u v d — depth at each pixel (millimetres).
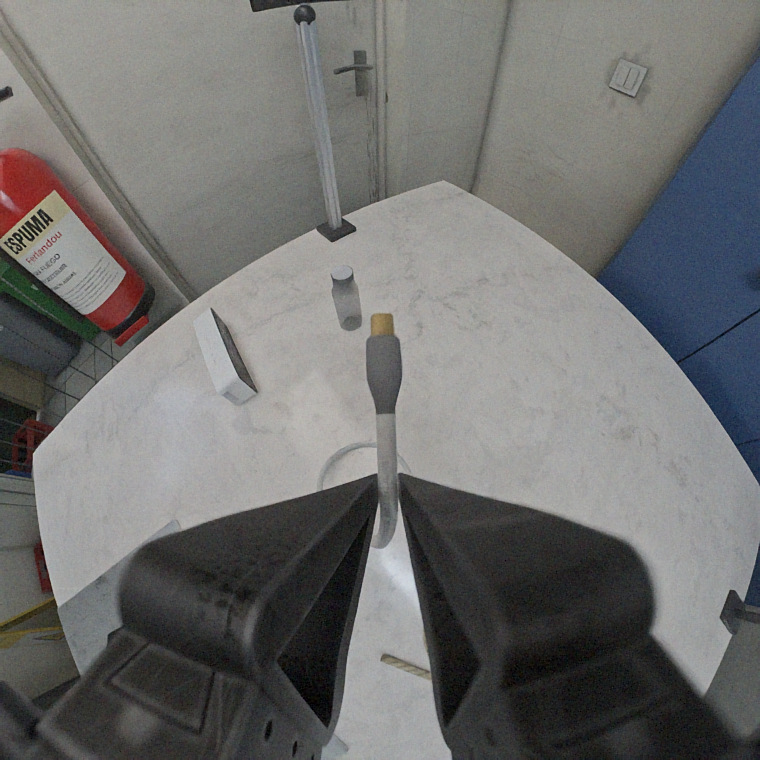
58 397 1136
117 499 259
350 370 345
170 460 291
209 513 264
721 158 135
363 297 397
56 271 217
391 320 95
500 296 399
